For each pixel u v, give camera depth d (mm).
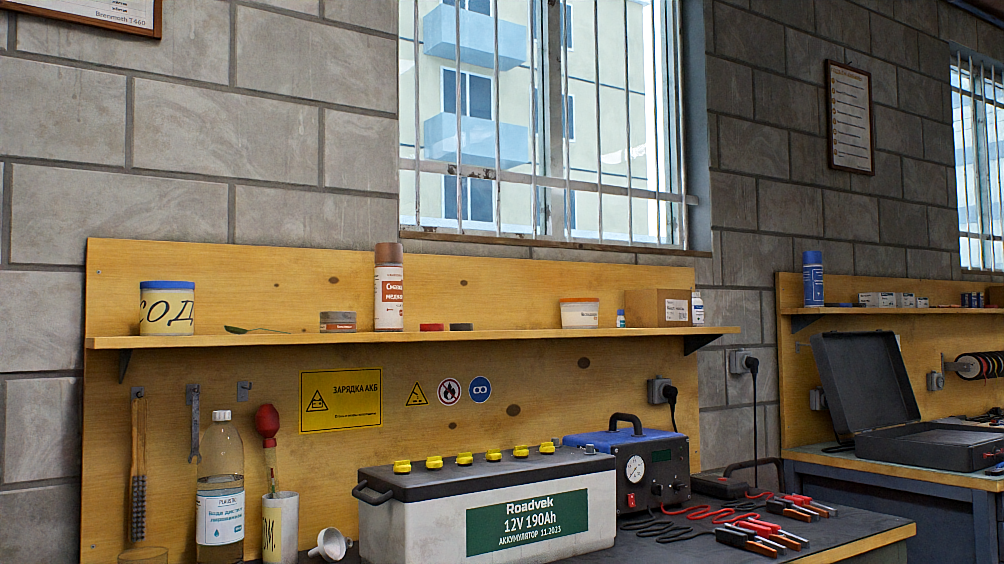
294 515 1484
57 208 1390
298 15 1685
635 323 2094
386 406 1717
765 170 2625
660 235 2367
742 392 2481
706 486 2038
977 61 3792
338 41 1732
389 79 1802
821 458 2440
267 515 1466
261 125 1618
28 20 1382
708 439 2371
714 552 1533
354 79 1750
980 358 3159
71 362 1387
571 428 2023
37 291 1364
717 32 2520
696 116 2508
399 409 1735
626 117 2319
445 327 1818
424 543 1323
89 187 1422
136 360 1427
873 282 2933
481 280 1886
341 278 1673
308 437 1608
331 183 1700
